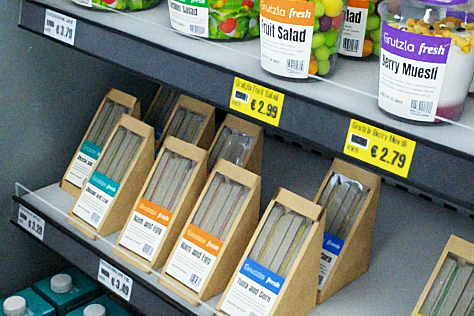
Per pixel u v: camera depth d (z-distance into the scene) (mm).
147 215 869
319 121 619
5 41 948
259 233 787
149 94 1175
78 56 1044
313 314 790
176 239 863
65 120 1065
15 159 1022
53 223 927
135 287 833
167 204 866
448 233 957
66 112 1061
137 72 764
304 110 628
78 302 1036
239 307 760
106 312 1001
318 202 853
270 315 738
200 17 757
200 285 797
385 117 601
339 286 829
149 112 1105
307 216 752
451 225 977
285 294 742
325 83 670
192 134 996
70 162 1099
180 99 1018
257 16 775
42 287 1045
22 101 998
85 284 1056
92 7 862
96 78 1082
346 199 833
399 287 843
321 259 821
